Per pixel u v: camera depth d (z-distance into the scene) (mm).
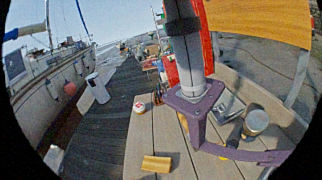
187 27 75
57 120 903
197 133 118
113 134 1055
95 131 1073
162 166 165
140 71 3305
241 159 68
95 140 889
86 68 2770
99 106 1767
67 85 1375
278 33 146
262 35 213
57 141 636
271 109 178
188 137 266
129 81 2752
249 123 169
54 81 1125
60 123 1001
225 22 395
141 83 2500
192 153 208
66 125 1269
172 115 410
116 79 3081
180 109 88
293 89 94
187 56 85
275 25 150
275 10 133
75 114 1832
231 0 304
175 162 188
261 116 162
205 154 189
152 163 178
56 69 1254
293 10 68
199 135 121
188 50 83
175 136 297
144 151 245
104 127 1185
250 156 61
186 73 91
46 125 496
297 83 80
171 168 167
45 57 1207
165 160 186
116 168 503
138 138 308
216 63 605
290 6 74
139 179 123
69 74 1691
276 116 142
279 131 90
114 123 1284
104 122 1300
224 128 260
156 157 201
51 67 1123
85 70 2668
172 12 77
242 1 251
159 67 1886
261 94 247
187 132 288
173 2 73
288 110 92
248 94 330
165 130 335
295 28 79
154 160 190
